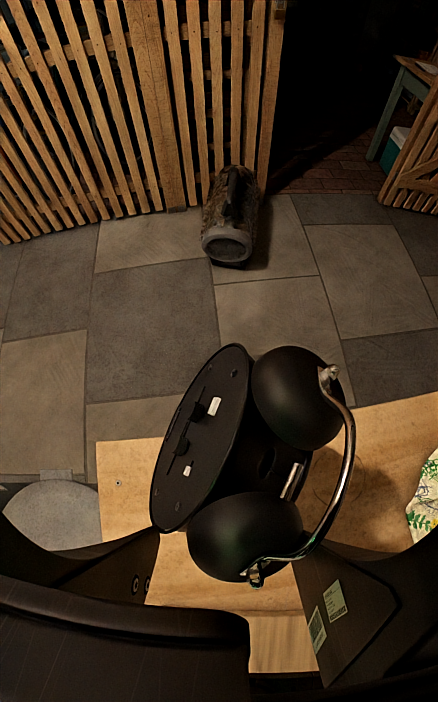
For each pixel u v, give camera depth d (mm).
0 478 1122
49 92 865
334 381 122
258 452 118
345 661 55
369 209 1676
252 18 730
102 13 1032
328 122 2122
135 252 1562
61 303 1457
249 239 1233
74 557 60
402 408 354
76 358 1338
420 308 1398
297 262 1509
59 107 937
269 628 249
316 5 1977
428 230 1618
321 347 1329
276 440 124
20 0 548
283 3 667
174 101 1137
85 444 1191
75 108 961
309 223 1619
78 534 518
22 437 1196
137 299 1447
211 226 1227
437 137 1134
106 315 1419
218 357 185
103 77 866
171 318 1401
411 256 1531
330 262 1509
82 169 1263
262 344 1341
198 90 988
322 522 77
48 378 1303
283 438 108
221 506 98
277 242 1563
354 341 1336
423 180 1403
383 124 1580
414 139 1217
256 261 1515
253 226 1318
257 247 1550
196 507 107
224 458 108
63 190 1354
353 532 300
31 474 1137
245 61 981
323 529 75
